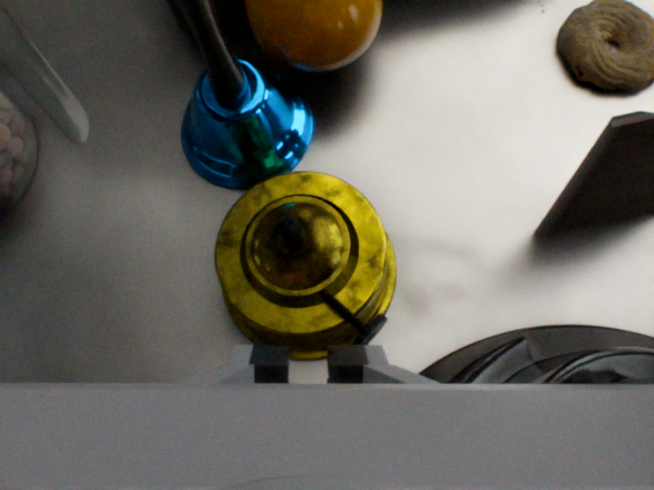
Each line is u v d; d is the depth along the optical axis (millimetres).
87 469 90
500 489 86
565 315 331
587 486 87
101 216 375
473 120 370
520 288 338
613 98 366
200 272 358
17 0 431
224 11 387
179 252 363
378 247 310
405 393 115
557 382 248
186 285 357
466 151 365
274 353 161
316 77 390
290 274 296
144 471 89
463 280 342
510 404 111
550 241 344
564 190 291
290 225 278
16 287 366
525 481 88
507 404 111
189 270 359
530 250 343
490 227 350
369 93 383
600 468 91
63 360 350
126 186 379
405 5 399
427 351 332
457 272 344
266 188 326
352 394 115
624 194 306
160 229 369
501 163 361
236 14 392
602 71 360
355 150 372
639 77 357
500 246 346
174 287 357
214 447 96
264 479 63
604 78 360
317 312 303
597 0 376
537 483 87
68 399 112
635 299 330
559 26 384
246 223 321
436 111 375
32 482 87
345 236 306
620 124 232
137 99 397
